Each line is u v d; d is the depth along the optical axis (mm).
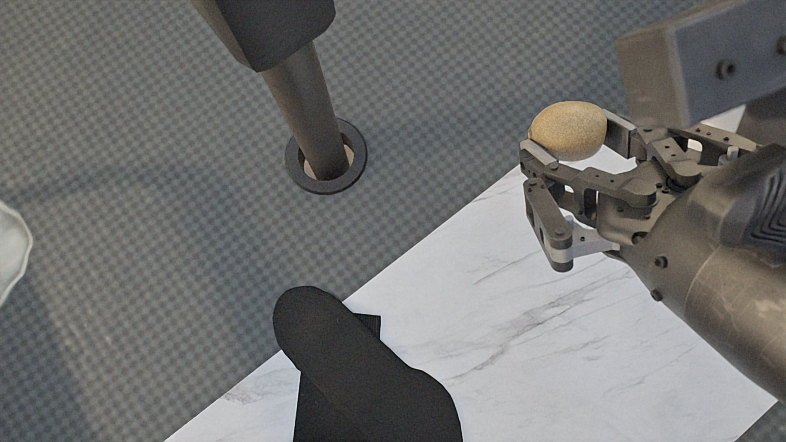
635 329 440
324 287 451
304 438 419
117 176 475
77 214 467
